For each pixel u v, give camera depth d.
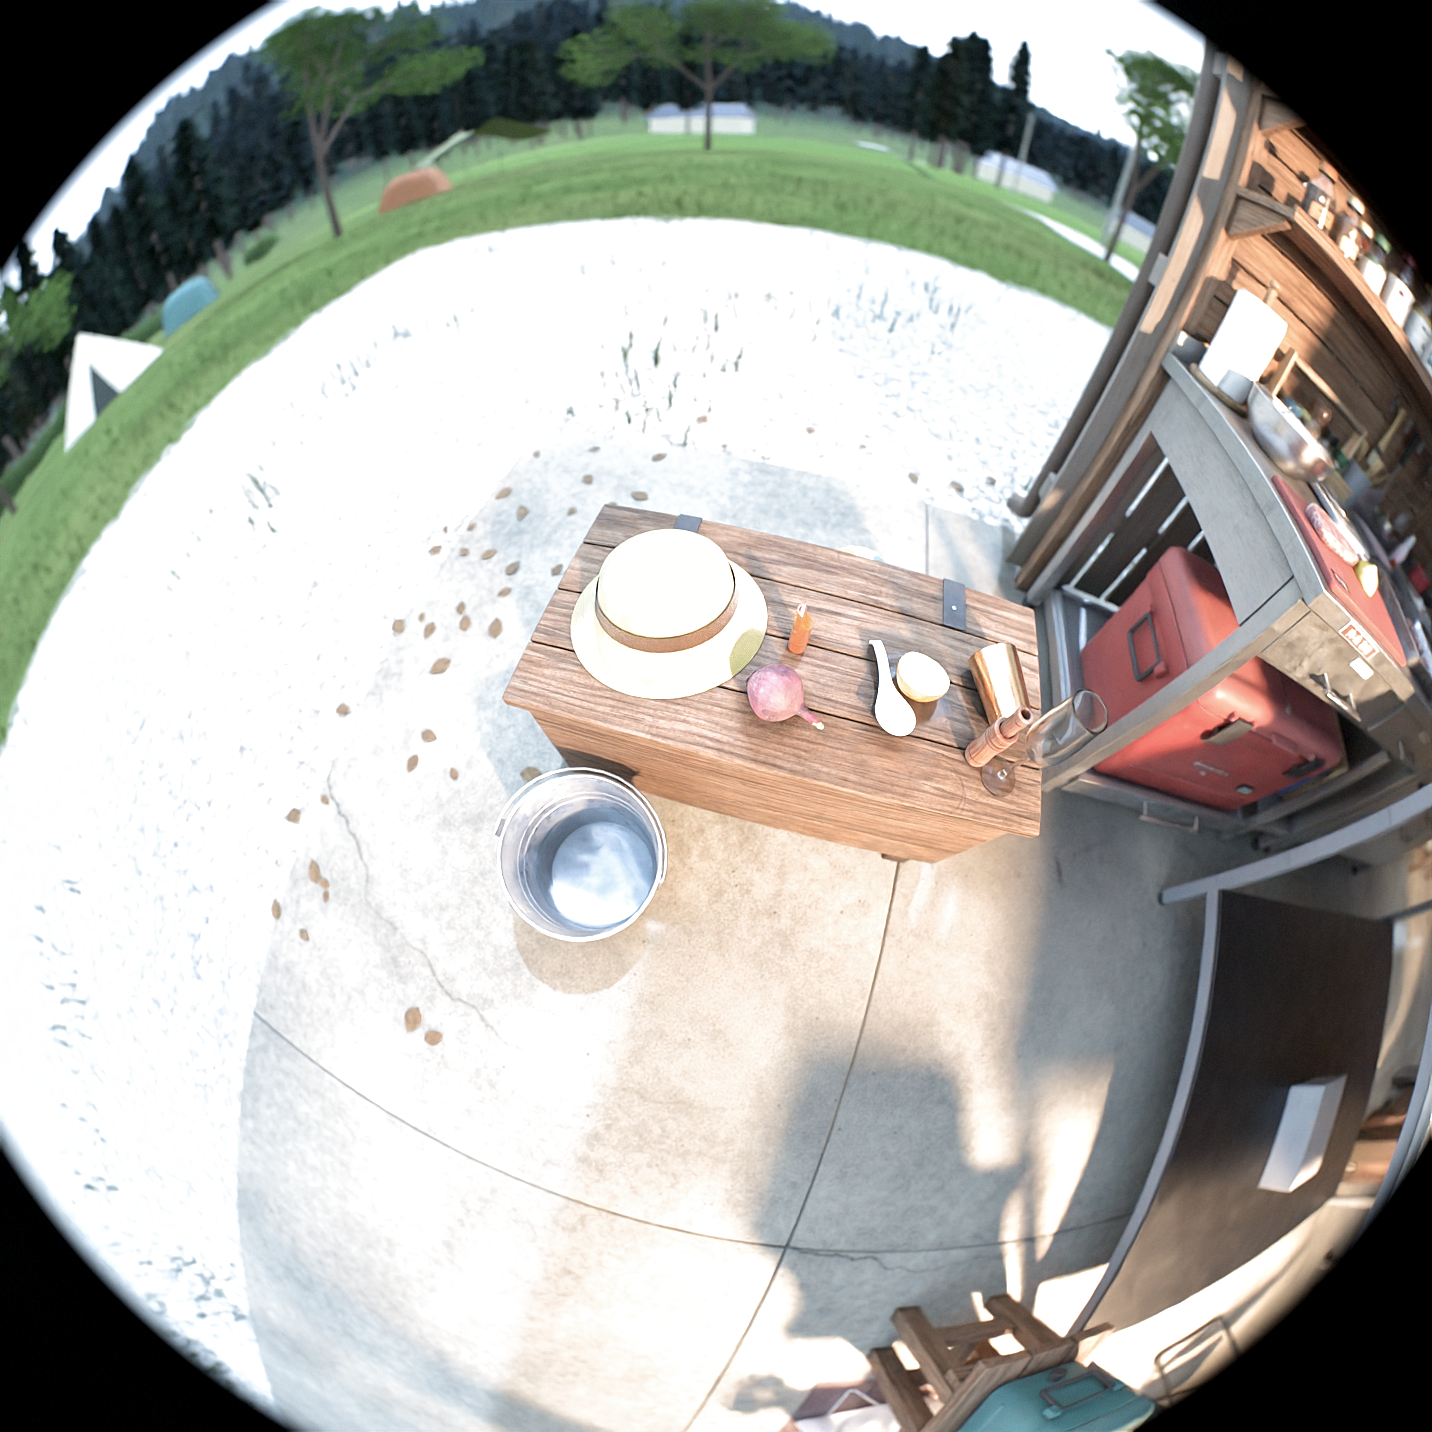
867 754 0.652
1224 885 0.703
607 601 0.630
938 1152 0.717
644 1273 0.594
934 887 0.972
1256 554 0.419
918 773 0.641
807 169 6.961
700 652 0.665
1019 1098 0.754
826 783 0.636
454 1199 0.644
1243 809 1.012
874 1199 0.677
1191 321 0.467
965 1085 0.782
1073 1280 0.456
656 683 0.677
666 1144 0.747
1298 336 0.304
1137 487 0.906
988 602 0.767
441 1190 0.650
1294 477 0.381
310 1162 0.614
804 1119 0.771
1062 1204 0.600
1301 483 0.407
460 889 0.957
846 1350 0.457
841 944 0.927
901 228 3.576
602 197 4.139
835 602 0.756
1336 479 0.387
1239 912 0.680
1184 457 0.578
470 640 1.216
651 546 0.645
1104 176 44.002
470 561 1.332
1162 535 0.979
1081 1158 0.654
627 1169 0.718
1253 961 0.622
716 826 1.030
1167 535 0.969
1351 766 0.621
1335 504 0.363
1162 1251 0.317
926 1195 0.670
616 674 0.683
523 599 1.270
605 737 0.767
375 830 1.000
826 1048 0.836
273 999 0.795
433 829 1.009
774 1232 0.650
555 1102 0.776
